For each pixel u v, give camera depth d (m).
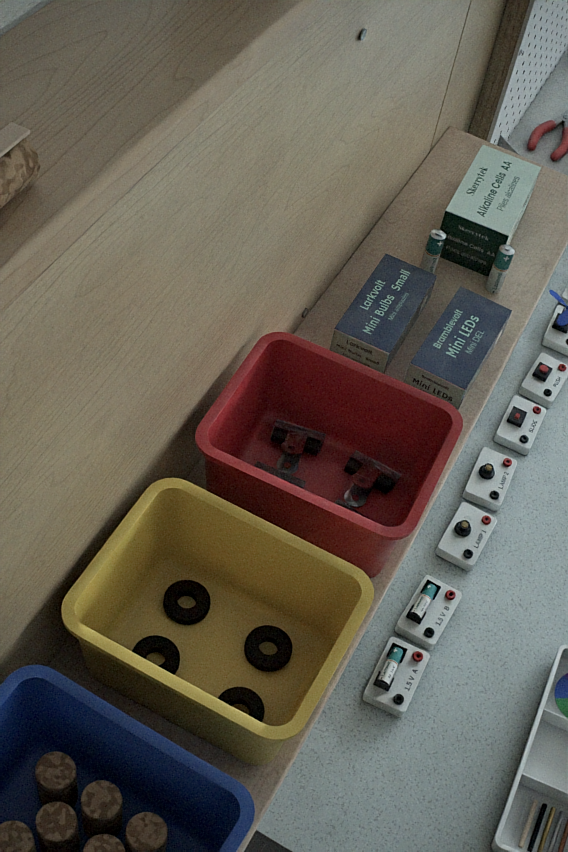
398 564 0.789
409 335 0.939
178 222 0.575
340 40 0.684
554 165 1.376
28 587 0.609
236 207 0.649
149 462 0.715
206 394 0.767
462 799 1.178
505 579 1.372
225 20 0.556
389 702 1.225
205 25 0.550
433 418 0.792
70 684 0.611
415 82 0.923
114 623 0.720
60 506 0.601
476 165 1.021
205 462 0.757
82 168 0.463
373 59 0.773
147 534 0.715
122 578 0.703
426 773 1.193
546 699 1.237
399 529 0.710
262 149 0.644
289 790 1.160
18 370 0.479
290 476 0.816
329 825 1.140
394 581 1.349
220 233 0.644
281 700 0.706
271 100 0.619
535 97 1.484
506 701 1.263
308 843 1.125
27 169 0.435
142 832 0.593
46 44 0.522
